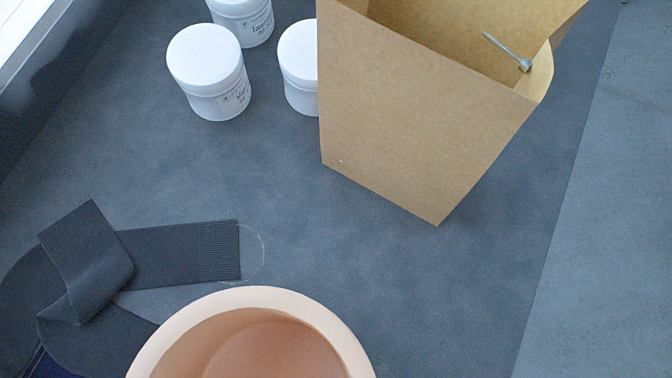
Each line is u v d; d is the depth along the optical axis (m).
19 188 0.539
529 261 0.526
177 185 0.545
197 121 0.572
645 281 1.430
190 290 0.507
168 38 0.610
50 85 0.549
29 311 0.493
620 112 1.618
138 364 0.285
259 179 0.550
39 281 0.504
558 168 0.563
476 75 0.282
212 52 0.506
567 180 0.559
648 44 1.712
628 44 1.710
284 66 0.503
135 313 0.498
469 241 0.532
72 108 0.574
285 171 0.554
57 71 0.550
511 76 0.396
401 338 0.496
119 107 0.576
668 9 1.766
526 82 0.320
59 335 0.486
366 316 0.502
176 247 0.519
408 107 0.351
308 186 0.548
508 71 0.393
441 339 0.496
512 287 0.516
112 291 0.491
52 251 0.511
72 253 0.512
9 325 0.488
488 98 0.294
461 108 0.318
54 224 0.524
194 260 0.514
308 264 0.519
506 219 0.541
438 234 0.533
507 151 0.569
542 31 0.340
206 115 0.563
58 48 0.538
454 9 0.368
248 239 0.526
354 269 0.518
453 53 0.410
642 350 1.365
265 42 0.611
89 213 0.529
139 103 0.578
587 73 0.608
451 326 0.501
